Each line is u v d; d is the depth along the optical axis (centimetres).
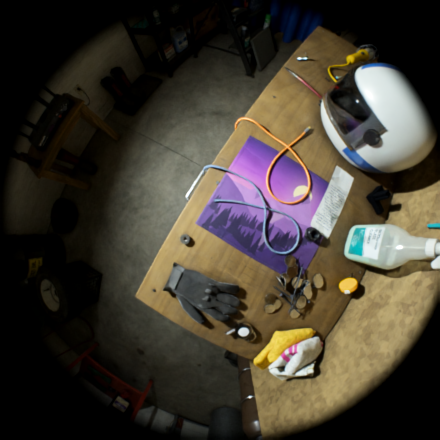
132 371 118.6
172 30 97.7
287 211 37.8
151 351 120.7
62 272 85.2
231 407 115.9
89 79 91.2
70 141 112.0
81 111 81.7
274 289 36.8
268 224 37.7
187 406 115.8
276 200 38.0
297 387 31.1
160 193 129.2
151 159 131.0
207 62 137.9
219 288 35.2
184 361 120.3
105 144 132.3
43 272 77.8
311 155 38.8
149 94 133.1
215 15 111.2
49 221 126.5
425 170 27.3
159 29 82.5
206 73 136.7
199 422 113.6
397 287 25.0
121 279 124.9
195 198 38.1
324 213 37.8
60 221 126.6
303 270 37.0
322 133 39.2
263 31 105.7
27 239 87.3
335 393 21.1
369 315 28.2
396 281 26.1
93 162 131.3
